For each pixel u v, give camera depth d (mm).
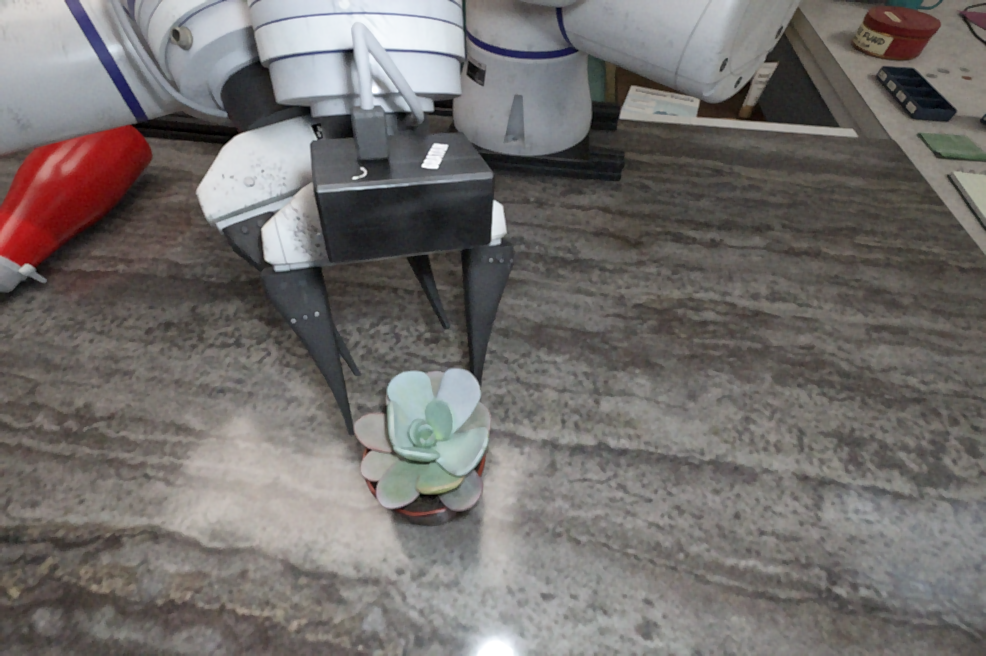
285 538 350
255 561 340
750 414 425
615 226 586
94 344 455
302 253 248
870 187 651
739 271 541
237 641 310
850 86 1043
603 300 508
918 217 611
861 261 556
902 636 322
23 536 348
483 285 292
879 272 545
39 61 318
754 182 652
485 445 278
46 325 468
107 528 352
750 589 337
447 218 180
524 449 398
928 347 478
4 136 333
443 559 344
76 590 327
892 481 389
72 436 396
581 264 542
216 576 334
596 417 419
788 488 383
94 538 348
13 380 429
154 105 374
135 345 456
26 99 324
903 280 538
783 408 430
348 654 307
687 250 561
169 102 379
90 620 316
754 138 726
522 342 469
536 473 386
